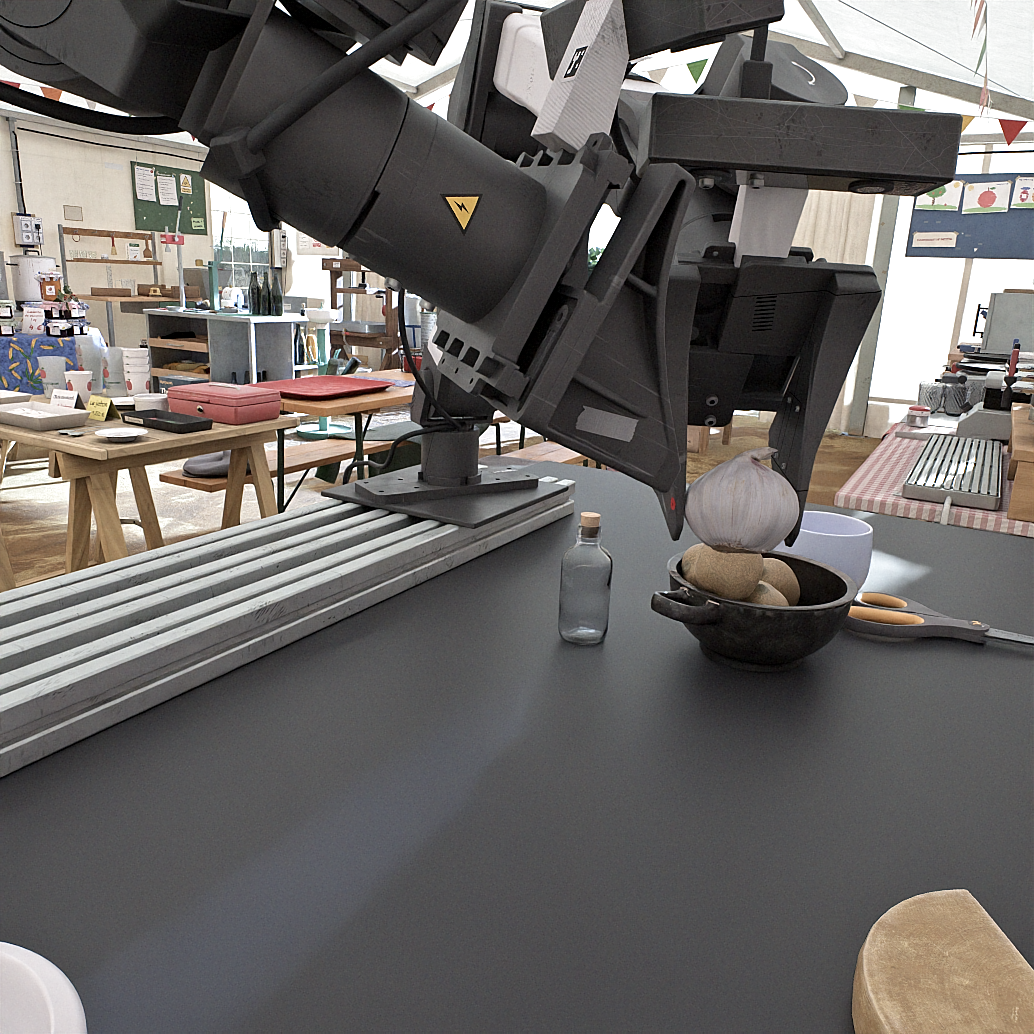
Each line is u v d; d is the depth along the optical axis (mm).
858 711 568
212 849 406
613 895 387
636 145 478
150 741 496
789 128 330
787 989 339
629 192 481
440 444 884
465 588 761
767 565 653
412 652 628
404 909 373
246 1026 312
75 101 6995
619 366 312
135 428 1947
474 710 547
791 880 402
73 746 487
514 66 632
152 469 4851
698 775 485
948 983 310
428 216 273
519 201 286
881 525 1028
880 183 340
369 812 439
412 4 247
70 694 481
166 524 3839
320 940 354
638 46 283
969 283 6401
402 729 521
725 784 478
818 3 5463
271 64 245
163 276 8452
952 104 6211
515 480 933
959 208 6309
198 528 3800
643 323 309
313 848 410
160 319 6287
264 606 601
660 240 289
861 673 625
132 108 288
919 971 316
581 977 341
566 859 410
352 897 379
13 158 6975
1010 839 440
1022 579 851
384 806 445
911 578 840
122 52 240
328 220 272
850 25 5695
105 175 7746
